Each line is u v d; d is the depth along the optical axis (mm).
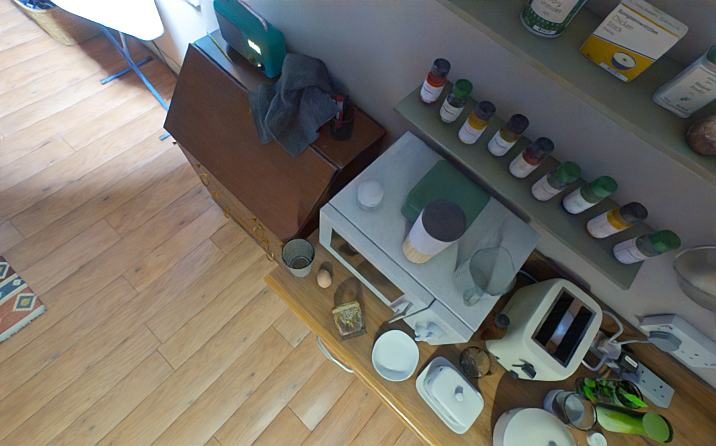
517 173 710
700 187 606
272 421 1622
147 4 1406
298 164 1072
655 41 432
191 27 1679
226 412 1615
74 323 1690
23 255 1788
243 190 1201
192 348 1705
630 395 830
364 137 1088
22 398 1553
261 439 1589
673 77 498
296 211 1121
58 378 1595
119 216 1926
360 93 1095
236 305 1811
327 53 1072
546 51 491
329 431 1633
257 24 1017
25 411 1536
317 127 968
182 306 1777
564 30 514
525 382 963
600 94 468
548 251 987
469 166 726
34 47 2311
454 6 510
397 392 914
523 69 675
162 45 2204
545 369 809
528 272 1092
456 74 792
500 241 830
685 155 440
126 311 1737
